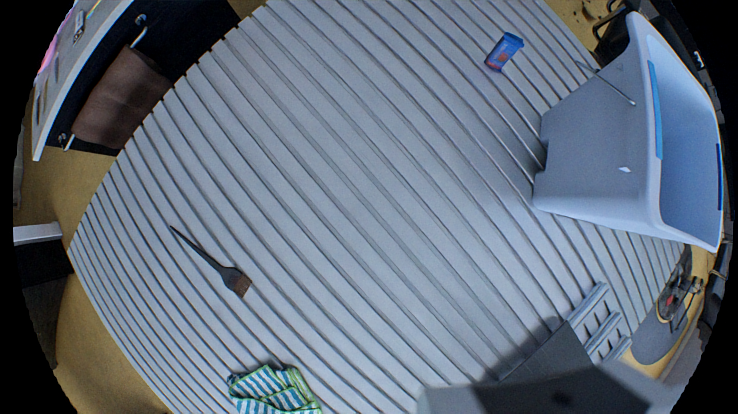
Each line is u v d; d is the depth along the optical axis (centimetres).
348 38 55.0
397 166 55.4
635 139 24.2
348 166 55.4
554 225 55.9
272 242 55.5
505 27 55.1
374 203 55.5
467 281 55.9
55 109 37.0
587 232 56.0
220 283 55.5
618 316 53.3
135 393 126.8
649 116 21.8
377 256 55.6
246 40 54.9
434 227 55.7
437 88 55.3
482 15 55.1
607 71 32.1
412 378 56.1
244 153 56.3
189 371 55.7
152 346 55.6
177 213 56.0
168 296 56.1
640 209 23.3
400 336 56.7
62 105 42.7
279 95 55.0
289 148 56.4
